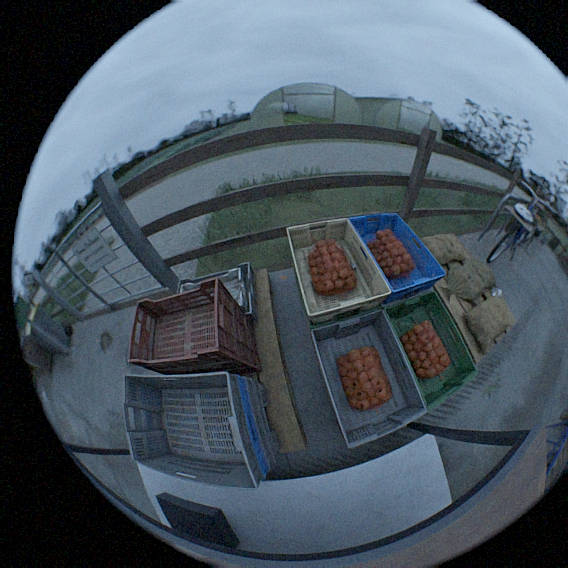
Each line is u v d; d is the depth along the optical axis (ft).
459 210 5.258
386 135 2.773
